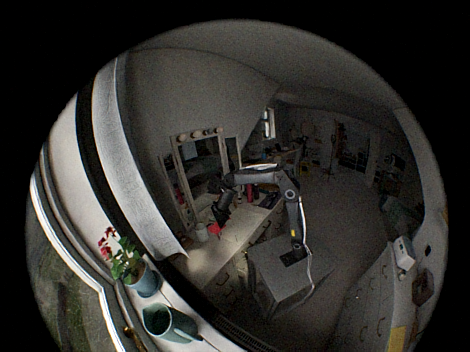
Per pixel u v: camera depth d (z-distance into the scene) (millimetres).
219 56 366
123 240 300
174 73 317
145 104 355
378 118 856
